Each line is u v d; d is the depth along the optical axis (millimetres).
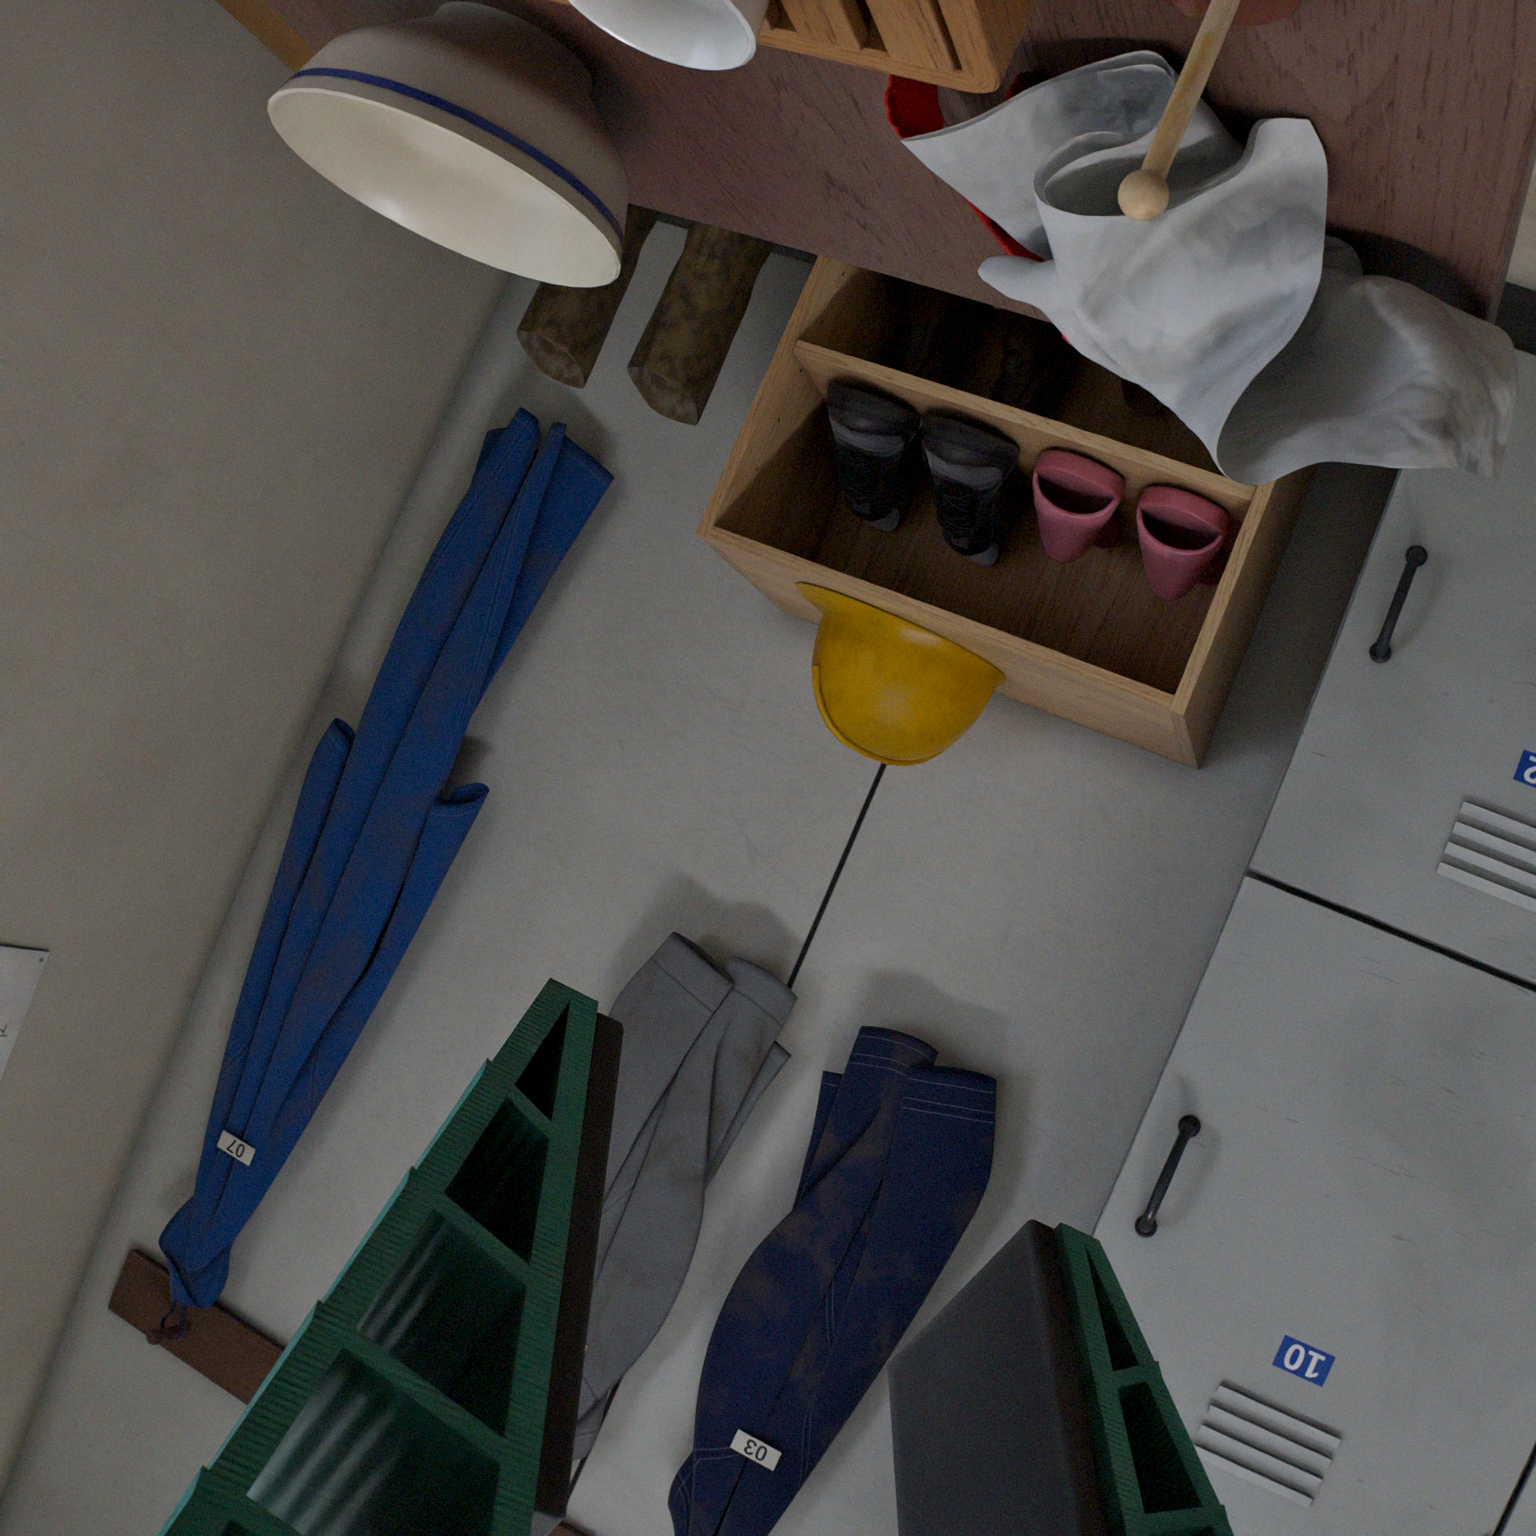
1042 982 1993
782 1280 1948
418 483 2383
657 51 458
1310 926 1483
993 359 2132
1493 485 1500
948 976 2029
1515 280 1552
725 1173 2068
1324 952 1475
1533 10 401
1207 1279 1454
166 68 1673
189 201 1783
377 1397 62
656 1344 2054
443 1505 63
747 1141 2067
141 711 2033
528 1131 79
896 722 1851
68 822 1981
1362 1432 1388
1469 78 445
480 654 2220
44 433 1723
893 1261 1916
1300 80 488
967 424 1858
